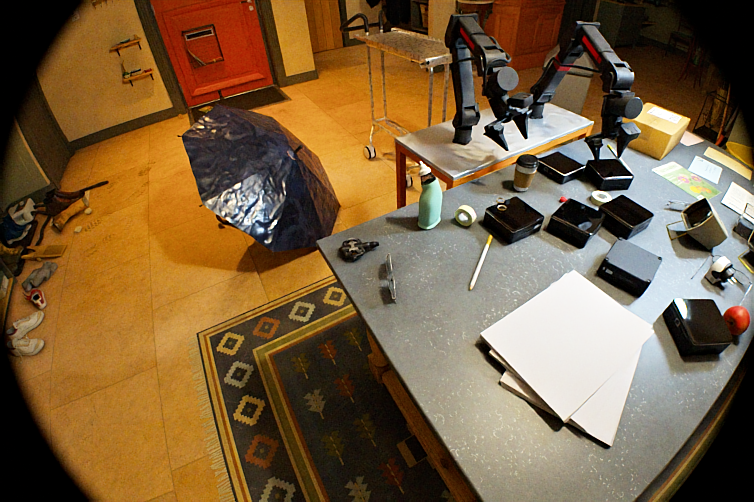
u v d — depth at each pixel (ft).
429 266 2.732
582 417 1.754
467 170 3.568
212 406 4.456
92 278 6.388
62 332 5.424
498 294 2.491
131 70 10.823
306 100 12.548
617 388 1.877
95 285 6.241
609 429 1.715
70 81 9.908
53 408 4.361
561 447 1.710
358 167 8.783
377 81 13.647
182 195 8.358
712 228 2.498
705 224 2.498
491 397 1.950
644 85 12.753
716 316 2.000
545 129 4.188
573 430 1.768
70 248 7.138
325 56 17.176
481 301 2.455
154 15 10.509
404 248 2.898
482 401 1.938
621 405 1.801
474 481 1.634
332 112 11.530
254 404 4.464
